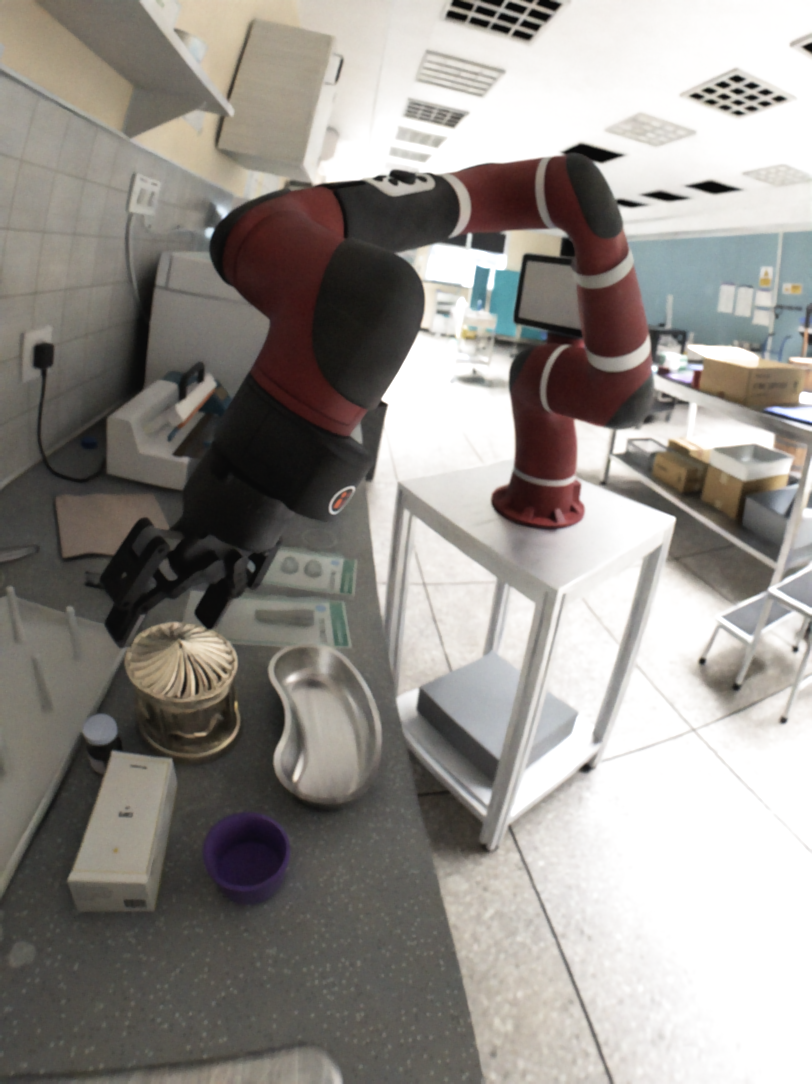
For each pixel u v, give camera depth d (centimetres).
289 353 27.7
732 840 53.8
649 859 51.5
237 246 32.9
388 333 29.9
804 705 98.6
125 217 84.7
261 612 41.3
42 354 53.1
